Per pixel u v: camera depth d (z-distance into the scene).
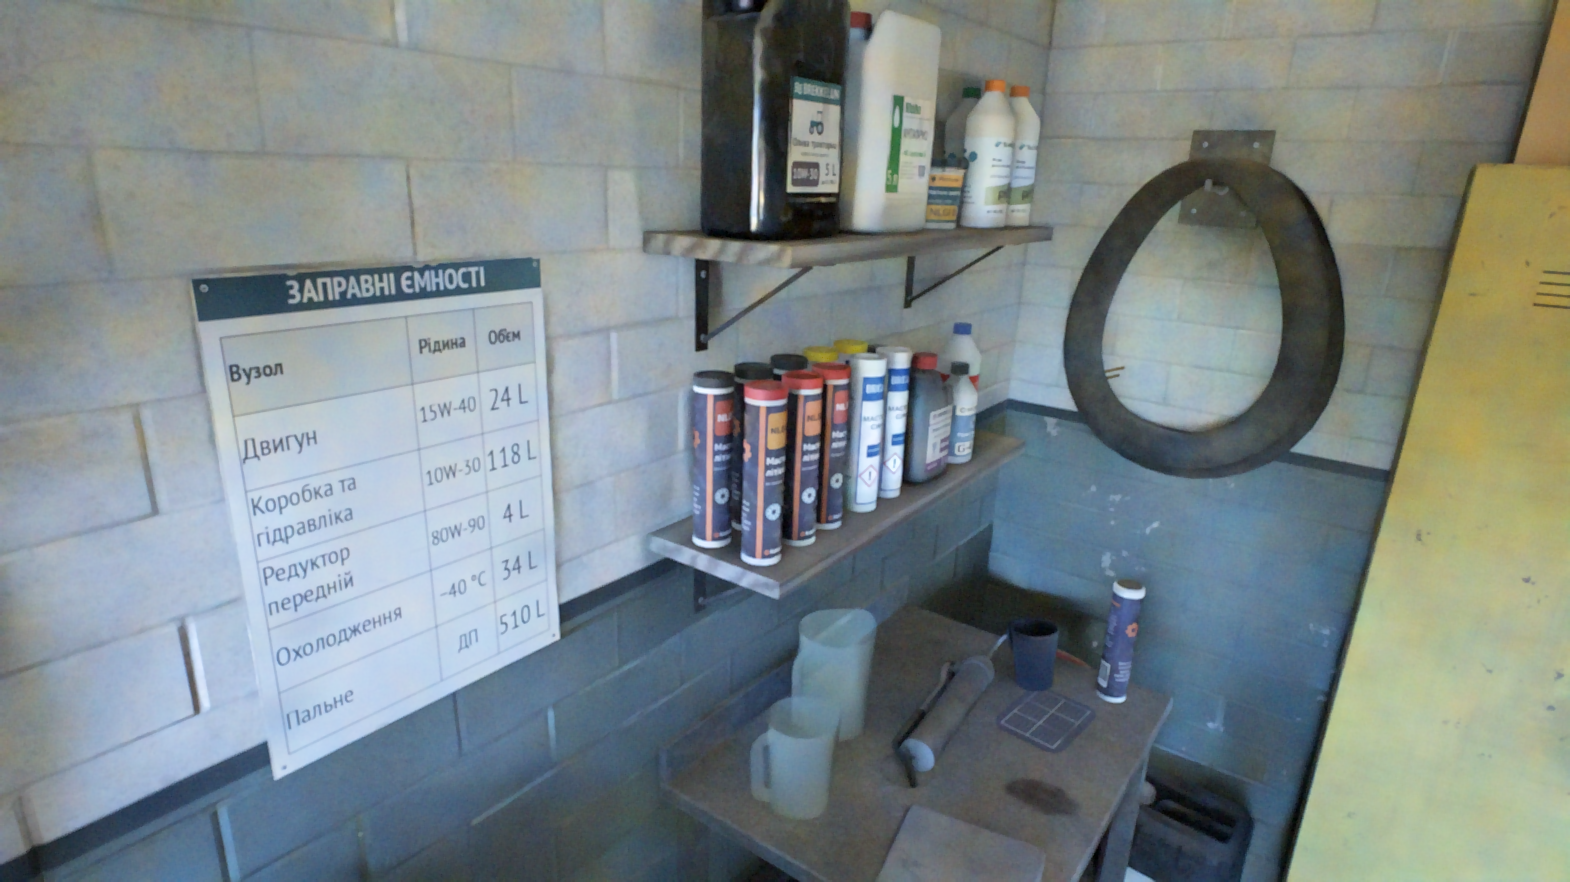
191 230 0.712
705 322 1.234
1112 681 1.632
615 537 1.200
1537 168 1.247
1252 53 1.801
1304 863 1.665
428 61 0.845
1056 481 2.269
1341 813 1.604
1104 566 2.244
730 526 1.209
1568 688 1.361
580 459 1.115
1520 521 1.350
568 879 1.269
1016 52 1.896
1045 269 2.161
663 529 1.250
